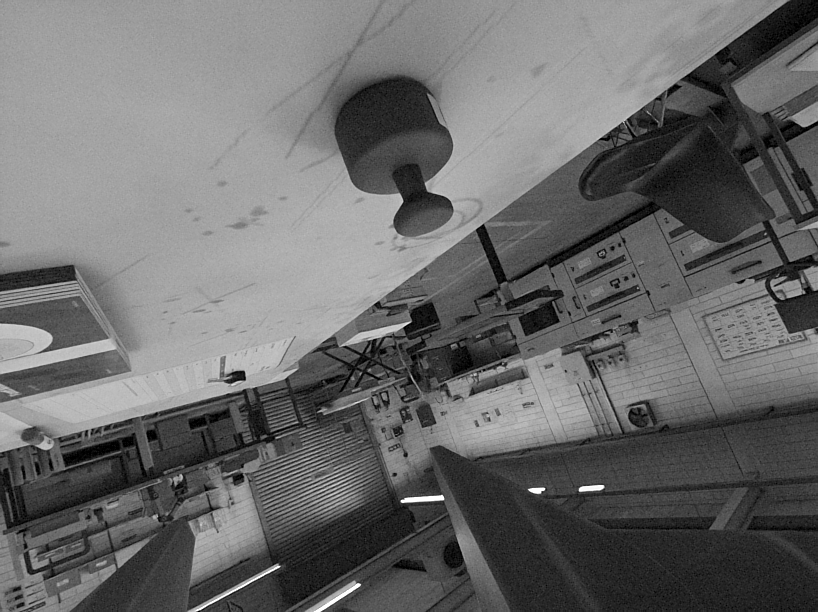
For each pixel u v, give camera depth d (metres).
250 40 0.153
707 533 0.055
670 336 6.210
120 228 0.230
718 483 4.390
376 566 7.876
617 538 0.058
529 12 0.186
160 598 0.074
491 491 0.075
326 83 0.185
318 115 0.202
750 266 3.658
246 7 0.141
